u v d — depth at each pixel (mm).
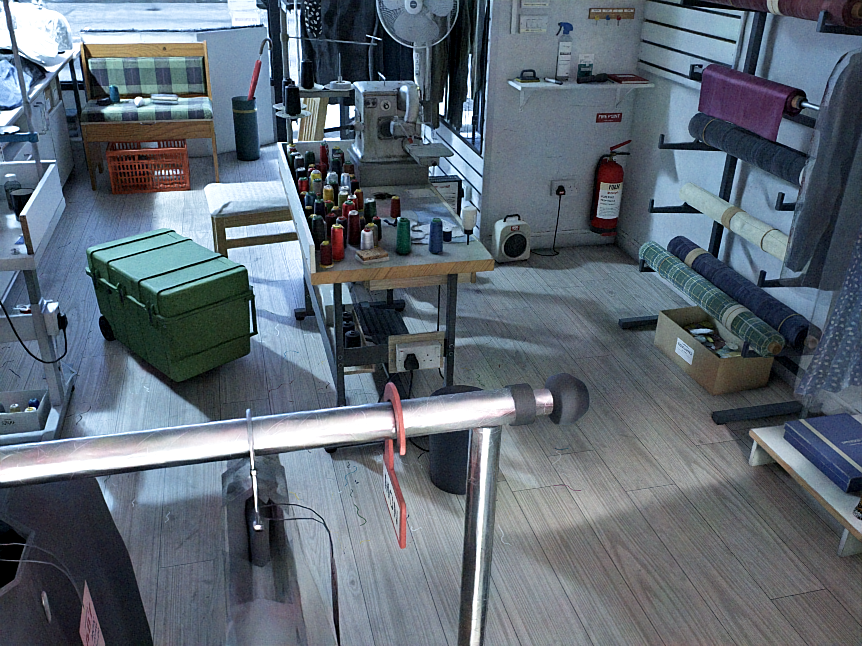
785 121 3150
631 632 2103
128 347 3311
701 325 3547
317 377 3219
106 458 528
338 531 2419
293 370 3264
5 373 3186
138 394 3073
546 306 3865
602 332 3635
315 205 2628
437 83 4639
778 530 2473
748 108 2832
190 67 5515
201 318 3051
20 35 4634
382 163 3118
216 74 5903
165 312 2937
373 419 570
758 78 2812
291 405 3031
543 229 4499
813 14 2416
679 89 3858
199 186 5409
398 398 567
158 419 2925
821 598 2226
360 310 3468
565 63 3993
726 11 3421
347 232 2603
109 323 3368
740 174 3458
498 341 3533
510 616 2141
